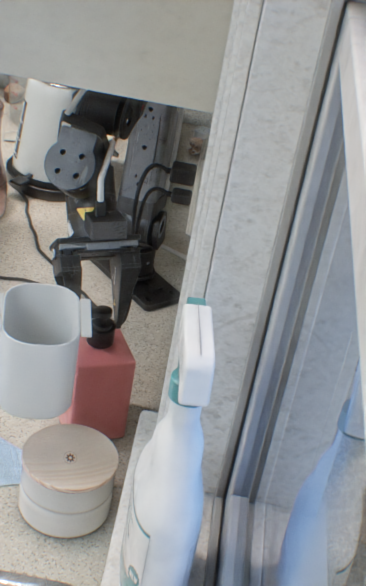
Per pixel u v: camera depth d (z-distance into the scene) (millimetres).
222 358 962
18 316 1179
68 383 1112
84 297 1587
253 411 923
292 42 794
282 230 858
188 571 876
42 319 1191
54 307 1181
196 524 846
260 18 811
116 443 1313
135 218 1413
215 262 907
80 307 1136
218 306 932
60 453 1164
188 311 819
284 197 865
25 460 1141
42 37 939
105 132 1184
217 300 929
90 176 1138
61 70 954
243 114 831
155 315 1576
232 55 835
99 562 1140
